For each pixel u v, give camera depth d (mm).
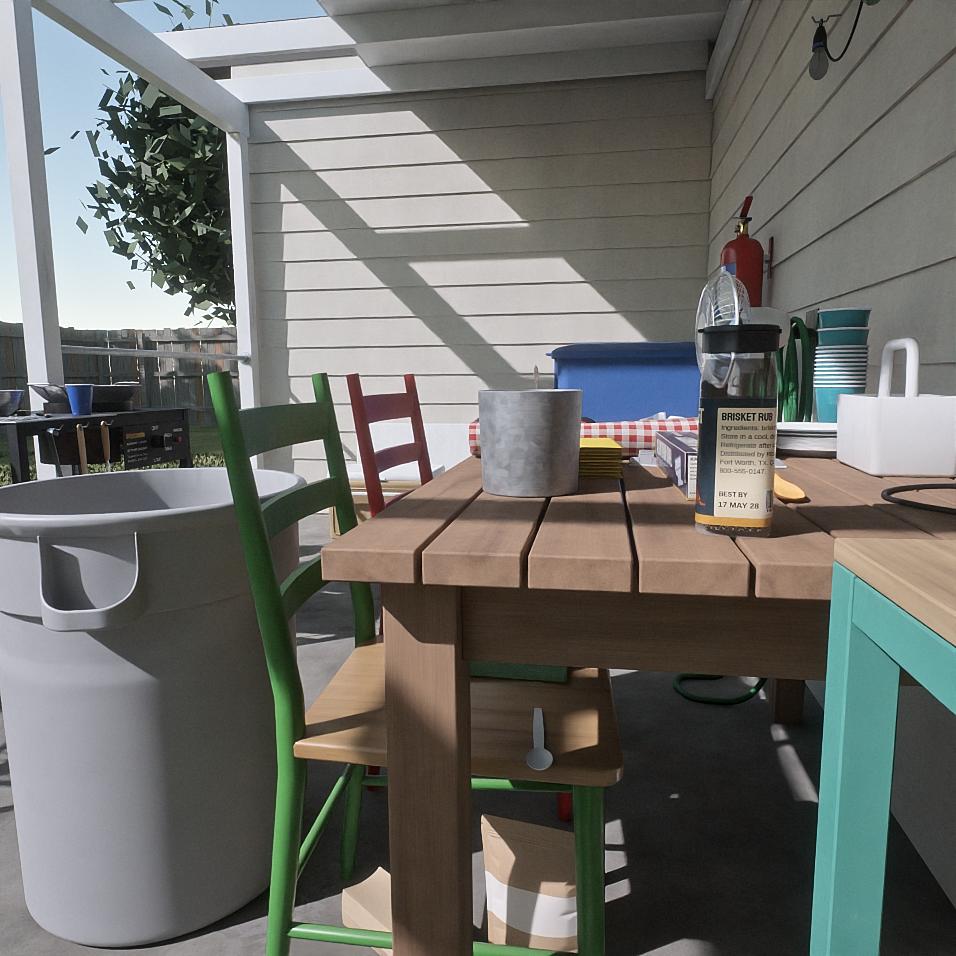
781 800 1516
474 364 4394
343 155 4353
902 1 1446
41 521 995
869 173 1622
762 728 1825
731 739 1771
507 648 674
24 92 2704
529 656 671
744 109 3072
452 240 4315
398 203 4341
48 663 1067
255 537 843
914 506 764
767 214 2611
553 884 1054
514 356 4349
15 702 1104
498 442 854
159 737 1093
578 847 838
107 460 2321
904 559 425
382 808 1501
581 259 4209
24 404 11923
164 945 1143
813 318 2007
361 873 1305
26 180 2737
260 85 4315
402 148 4290
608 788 1566
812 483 945
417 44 3914
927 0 1350
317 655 2331
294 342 4563
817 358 1438
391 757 683
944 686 341
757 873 1295
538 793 1550
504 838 1087
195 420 13516
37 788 1108
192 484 1521
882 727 464
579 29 3761
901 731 1401
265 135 4413
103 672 1062
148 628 1071
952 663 334
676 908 1212
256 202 4478
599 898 841
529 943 1071
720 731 1812
